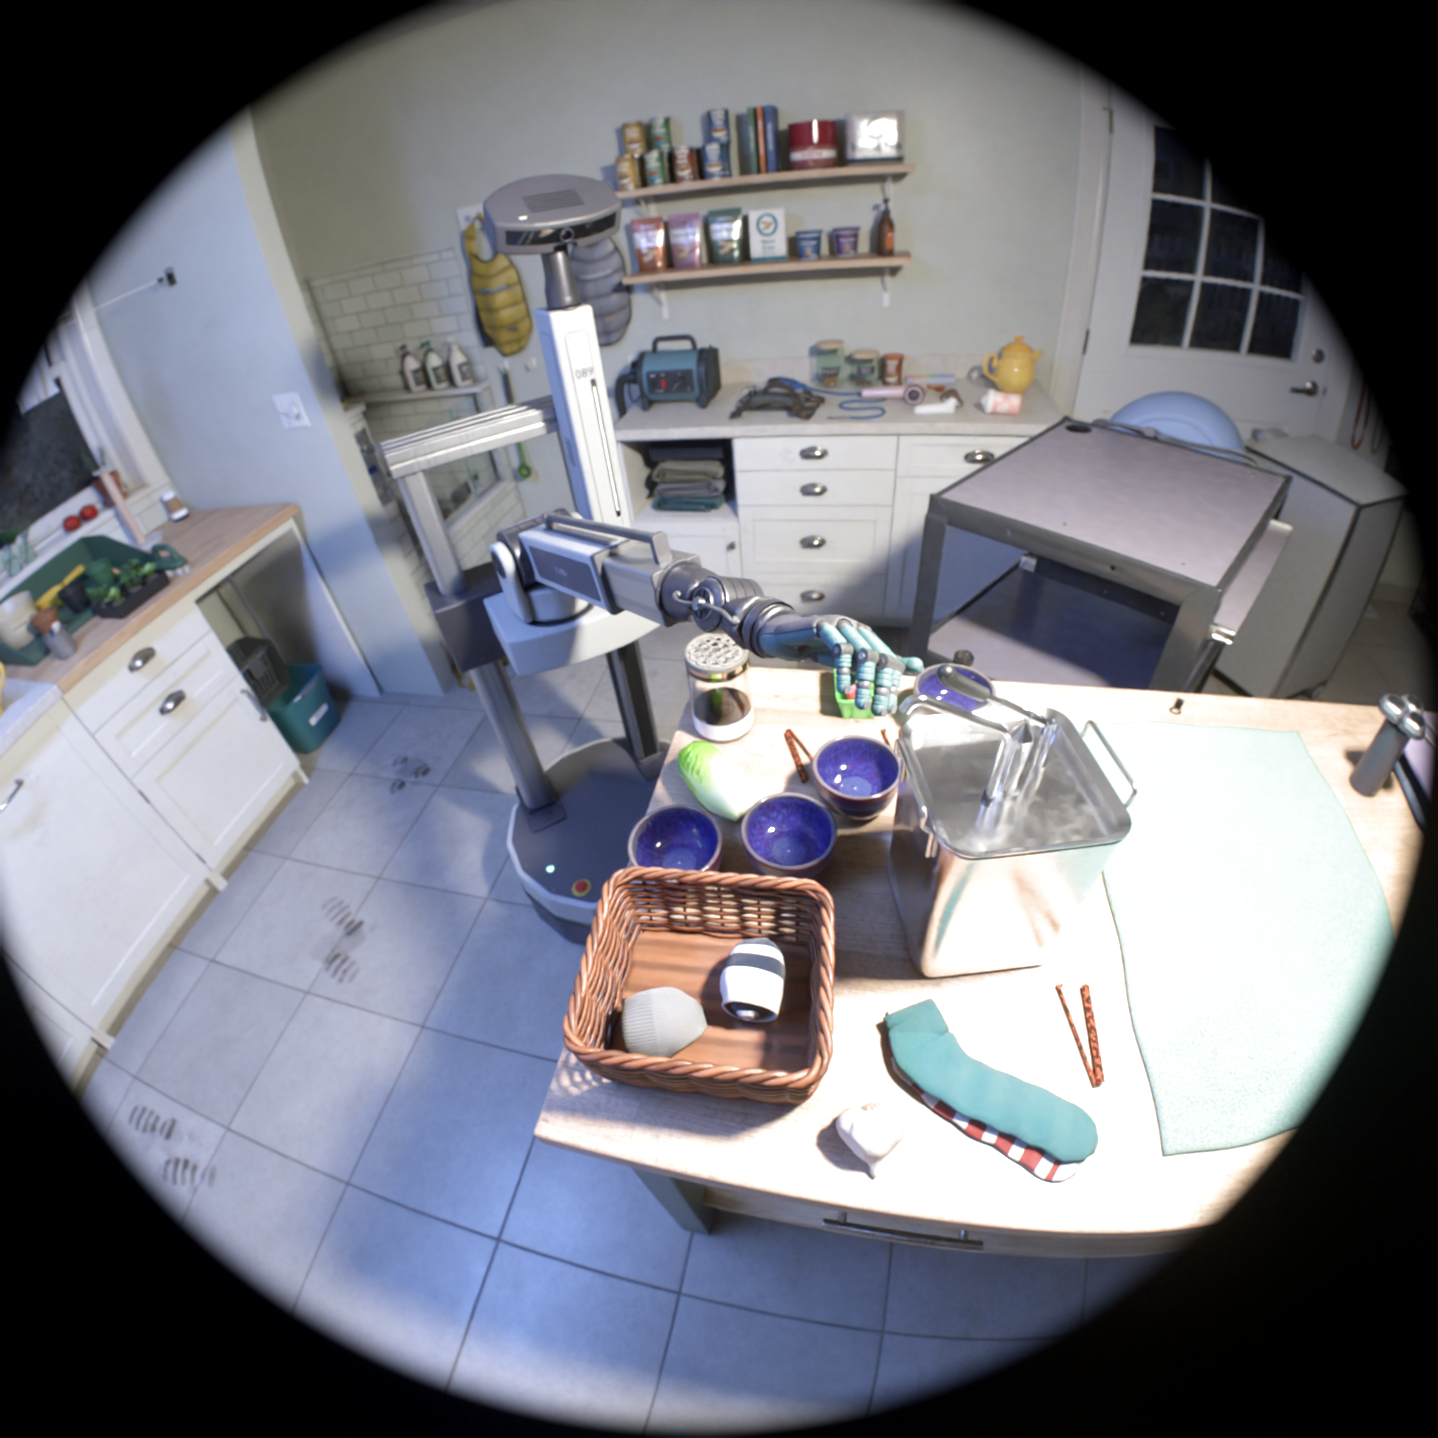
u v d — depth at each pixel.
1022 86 1.781
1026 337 2.323
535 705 2.597
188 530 2.132
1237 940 0.683
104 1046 1.587
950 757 0.663
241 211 1.546
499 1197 1.299
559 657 1.272
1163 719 0.971
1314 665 1.977
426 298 2.711
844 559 2.510
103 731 1.593
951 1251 1.136
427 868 2.023
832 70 1.897
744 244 2.341
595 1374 1.024
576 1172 1.331
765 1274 1.149
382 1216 1.273
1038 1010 0.668
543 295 2.621
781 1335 1.060
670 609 0.808
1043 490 1.287
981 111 1.875
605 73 2.031
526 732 1.666
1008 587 1.702
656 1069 0.565
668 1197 0.953
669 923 0.782
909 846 0.689
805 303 2.435
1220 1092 0.563
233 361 1.874
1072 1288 1.031
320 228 2.580
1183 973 0.667
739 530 2.534
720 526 2.529
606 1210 1.268
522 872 1.673
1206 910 0.719
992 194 2.041
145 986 1.749
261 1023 1.649
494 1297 1.144
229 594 2.550
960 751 0.667
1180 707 0.982
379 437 3.144
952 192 2.069
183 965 1.804
